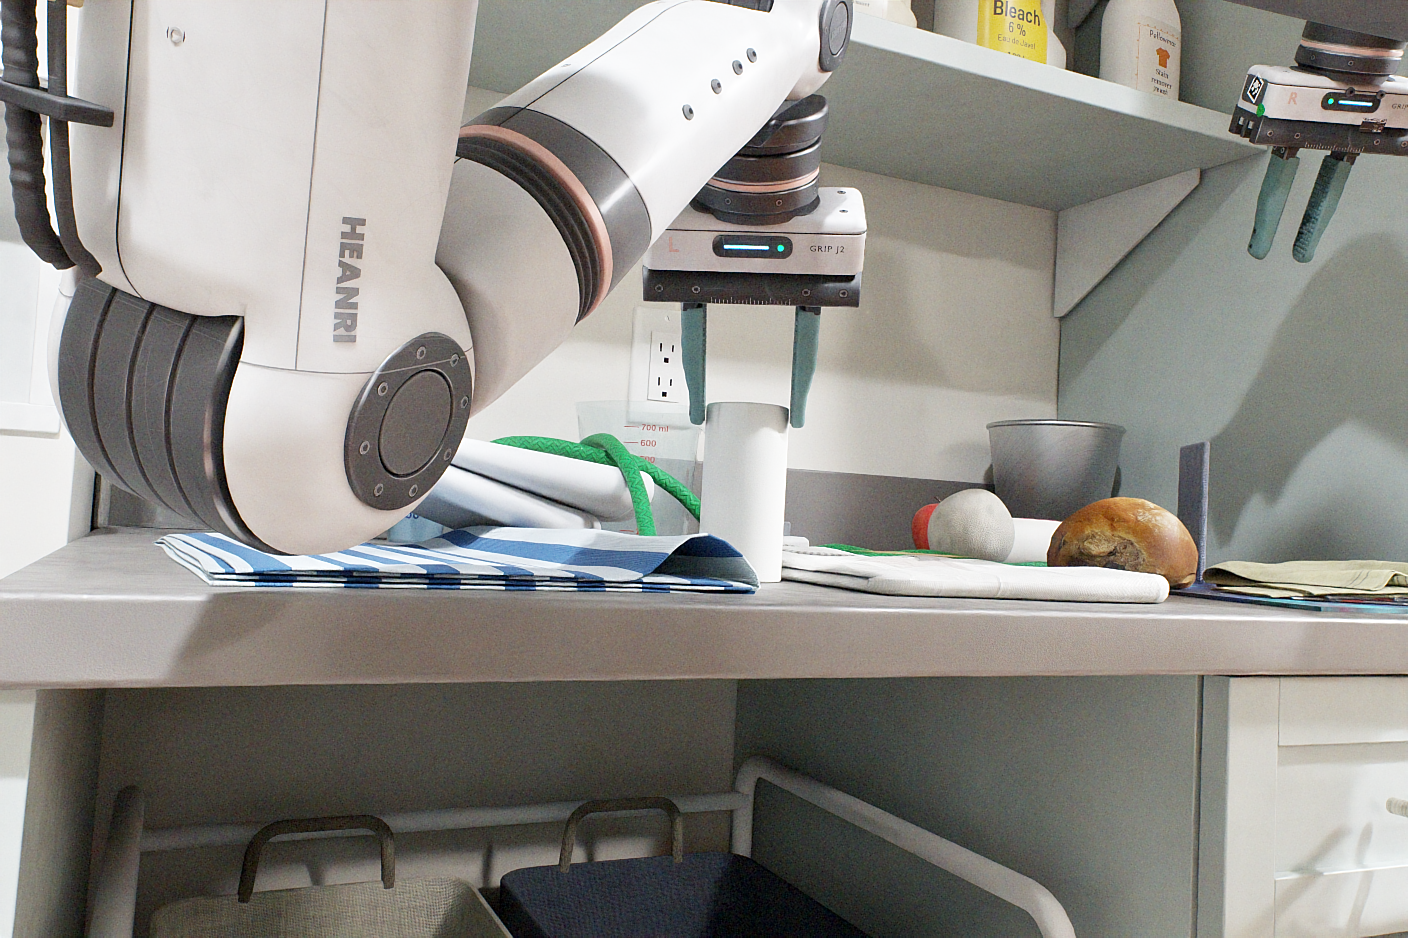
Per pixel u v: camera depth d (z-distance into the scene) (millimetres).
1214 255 1135
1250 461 1080
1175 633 573
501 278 329
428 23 257
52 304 693
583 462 782
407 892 853
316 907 825
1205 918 621
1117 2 1121
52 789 477
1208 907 620
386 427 283
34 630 361
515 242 337
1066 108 1005
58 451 696
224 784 935
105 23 244
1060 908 657
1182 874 634
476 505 717
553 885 901
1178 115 1037
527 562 611
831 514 1168
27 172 241
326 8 240
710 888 958
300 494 274
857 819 831
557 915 901
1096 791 695
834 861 953
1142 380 1207
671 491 848
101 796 898
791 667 478
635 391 1091
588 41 917
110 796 901
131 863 628
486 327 333
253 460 265
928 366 1246
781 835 1035
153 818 913
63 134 238
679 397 1109
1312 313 1033
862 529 1184
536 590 471
